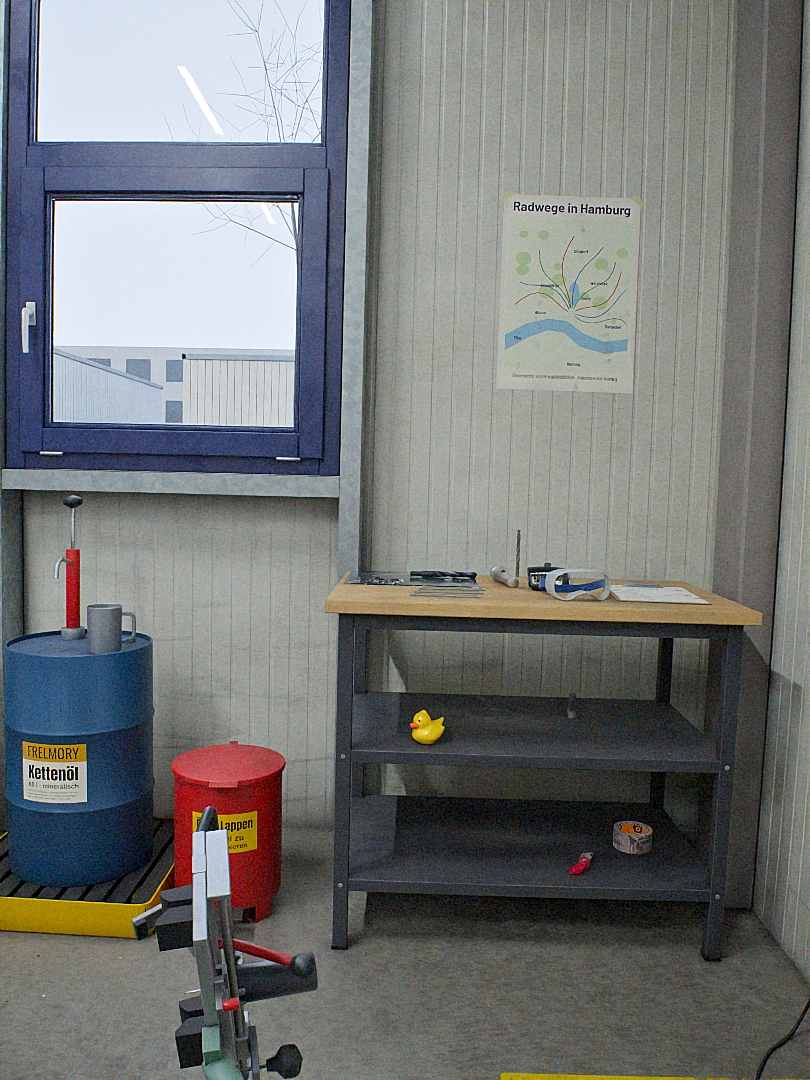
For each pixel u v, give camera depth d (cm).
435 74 257.6
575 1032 175.4
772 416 217.5
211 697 274.7
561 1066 164.7
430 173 260.0
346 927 204.6
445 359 264.3
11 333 255.6
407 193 260.6
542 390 264.3
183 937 88.1
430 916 222.1
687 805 273.5
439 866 211.9
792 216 213.5
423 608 195.0
